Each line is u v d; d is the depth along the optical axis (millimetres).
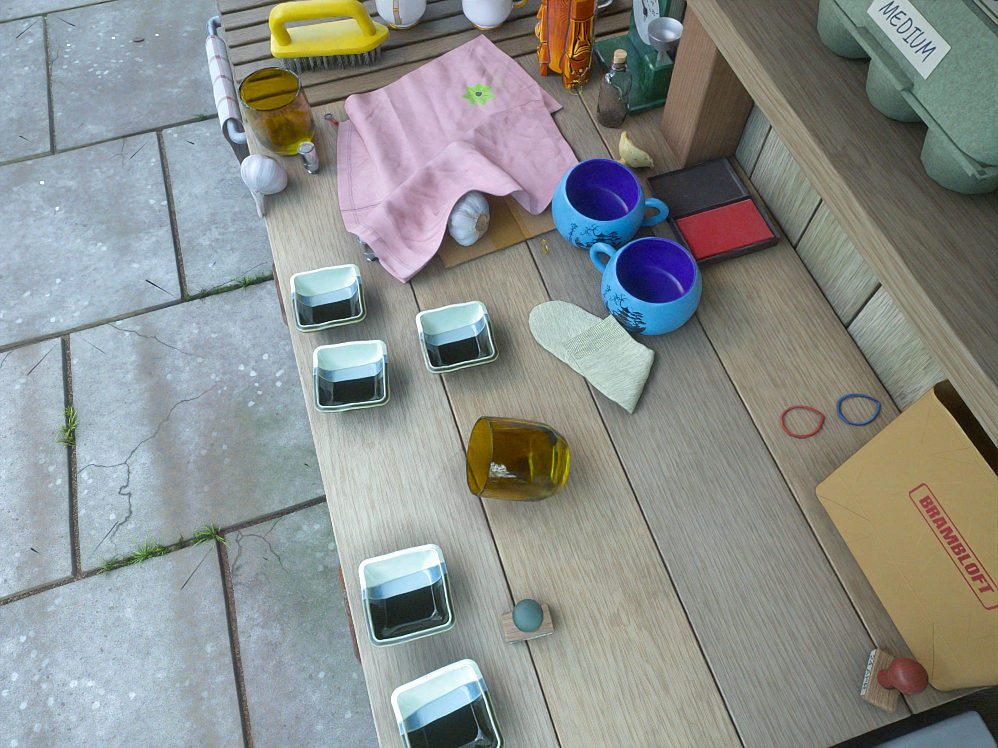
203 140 2160
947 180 342
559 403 769
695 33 793
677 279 826
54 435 1727
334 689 1455
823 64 397
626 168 831
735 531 702
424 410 768
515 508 717
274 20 952
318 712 1437
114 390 1778
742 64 412
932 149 340
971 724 648
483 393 776
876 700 618
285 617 1521
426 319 792
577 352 788
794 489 720
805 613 666
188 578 1561
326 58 1018
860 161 364
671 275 829
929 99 330
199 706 1445
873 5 348
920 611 614
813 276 840
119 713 1444
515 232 870
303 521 1617
